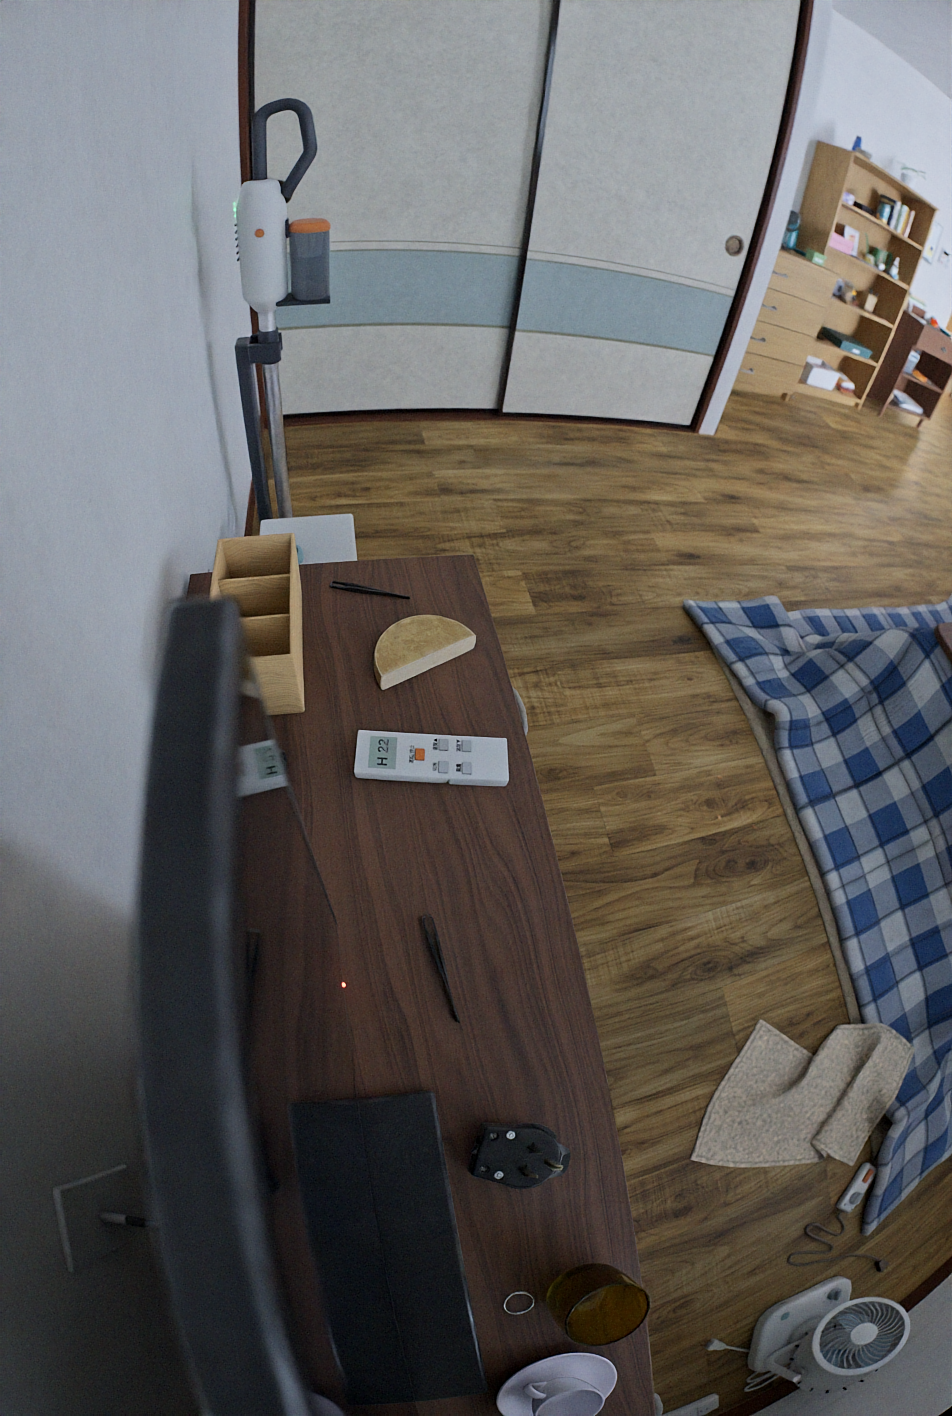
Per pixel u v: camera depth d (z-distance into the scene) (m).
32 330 0.323
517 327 1.673
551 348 1.745
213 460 1.035
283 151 1.139
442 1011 0.479
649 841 1.023
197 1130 0.075
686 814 1.059
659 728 1.184
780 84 0.885
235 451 1.291
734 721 1.204
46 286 0.330
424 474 1.695
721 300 1.595
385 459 1.735
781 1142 0.628
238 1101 0.081
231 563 0.727
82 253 0.381
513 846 0.589
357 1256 0.159
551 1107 0.419
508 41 0.908
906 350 2.266
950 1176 0.449
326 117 1.074
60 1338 0.100
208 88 0.674
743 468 1.919
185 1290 0.051
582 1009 0.481
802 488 1.895
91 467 0.465
